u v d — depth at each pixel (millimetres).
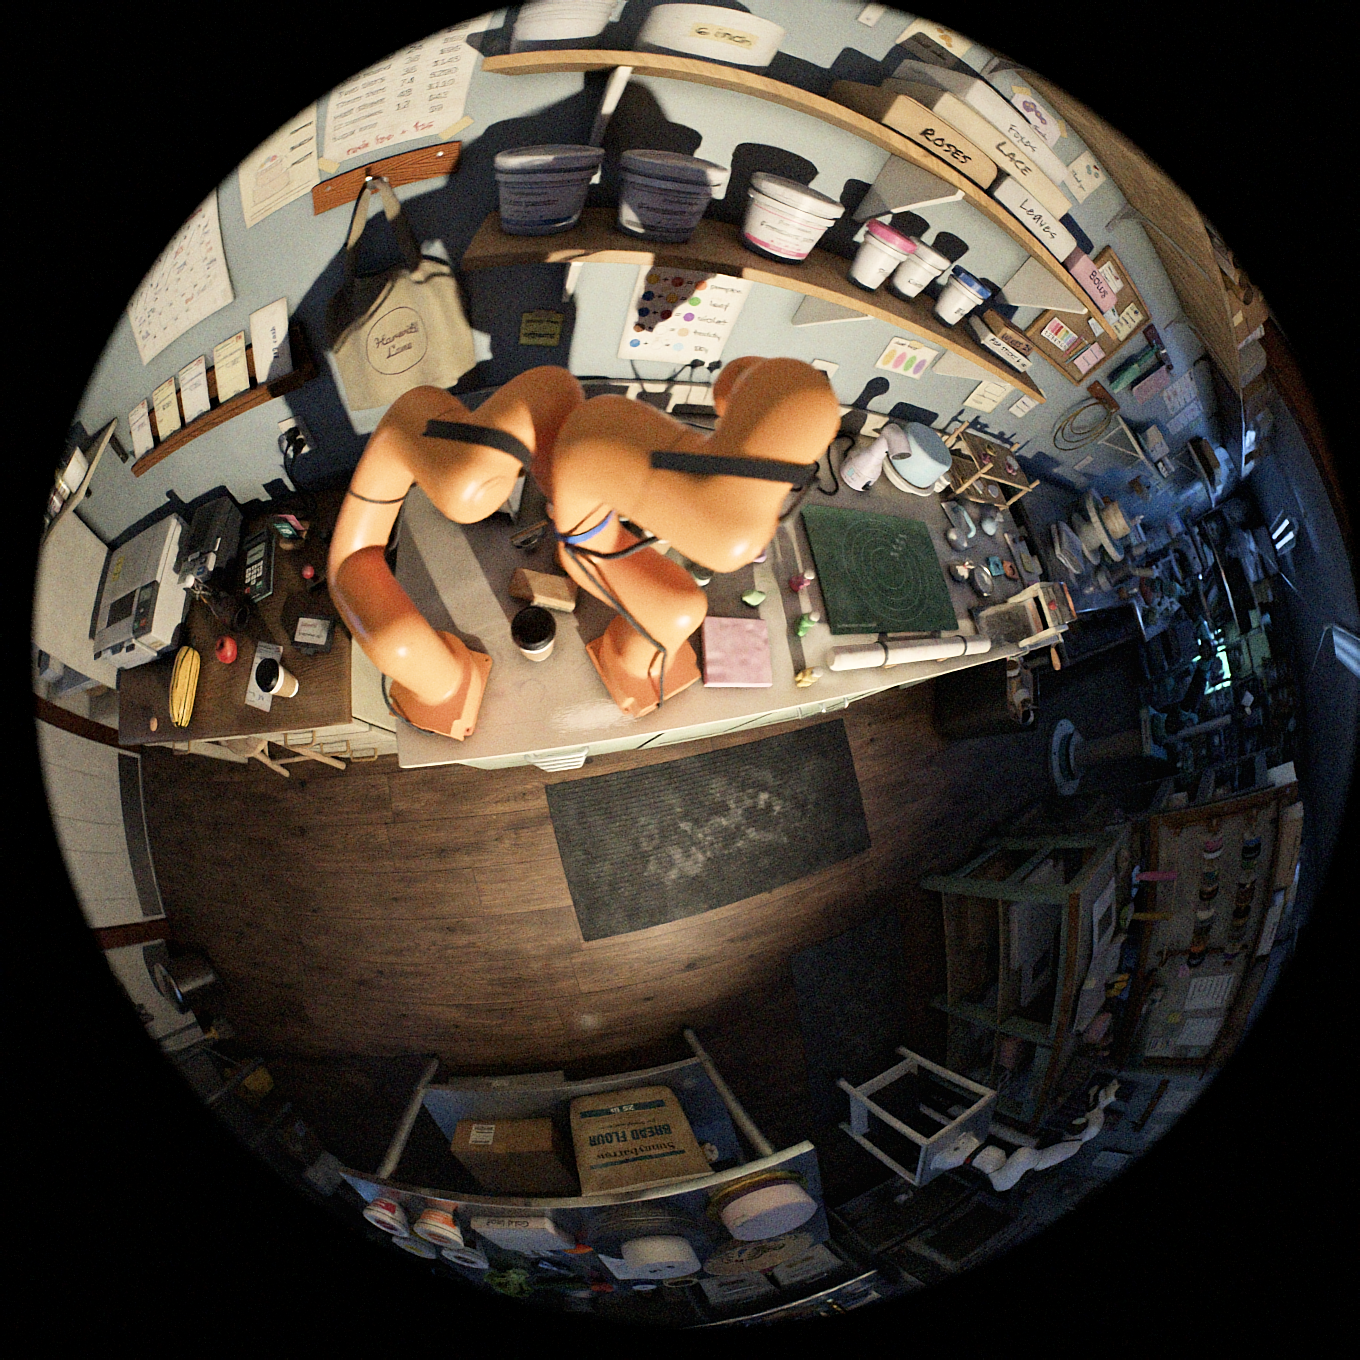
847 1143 1137
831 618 843
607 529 428
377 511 357
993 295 572
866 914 1584
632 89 185
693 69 110
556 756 743
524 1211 255
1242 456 579
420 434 287
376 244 300
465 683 562
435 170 222
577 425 265
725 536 277
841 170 345
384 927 1071
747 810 1583
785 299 643
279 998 726
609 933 1316
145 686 411
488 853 1290
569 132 244
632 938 1334
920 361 814
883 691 1912
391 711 492
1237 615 1631
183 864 697
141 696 397
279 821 1029
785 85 129
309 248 223
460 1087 755
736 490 263
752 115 248
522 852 1327
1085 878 923
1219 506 1629
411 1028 948
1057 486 1490
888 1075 1159
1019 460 1276
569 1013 1173
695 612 470
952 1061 1277
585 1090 868
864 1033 1395
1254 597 1433
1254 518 1309
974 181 220
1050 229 244
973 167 196
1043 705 2296
